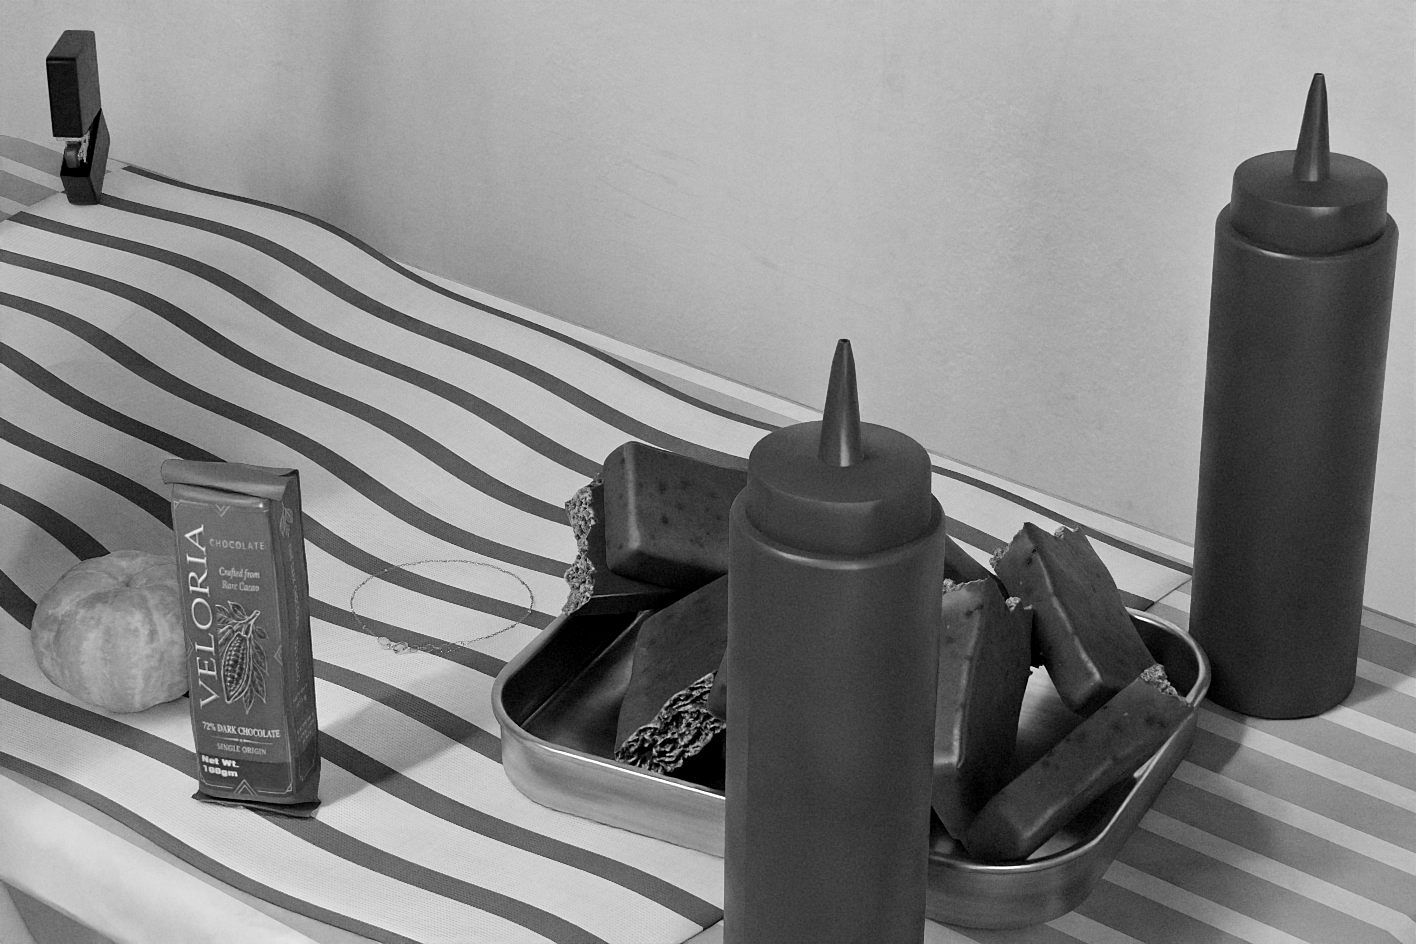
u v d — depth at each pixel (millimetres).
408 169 1584
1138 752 937
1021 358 1364
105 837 994
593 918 953
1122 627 1034
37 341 1298
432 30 1537
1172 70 1261
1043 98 1308
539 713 1042
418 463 1207
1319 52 1214
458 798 1009
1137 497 1349
